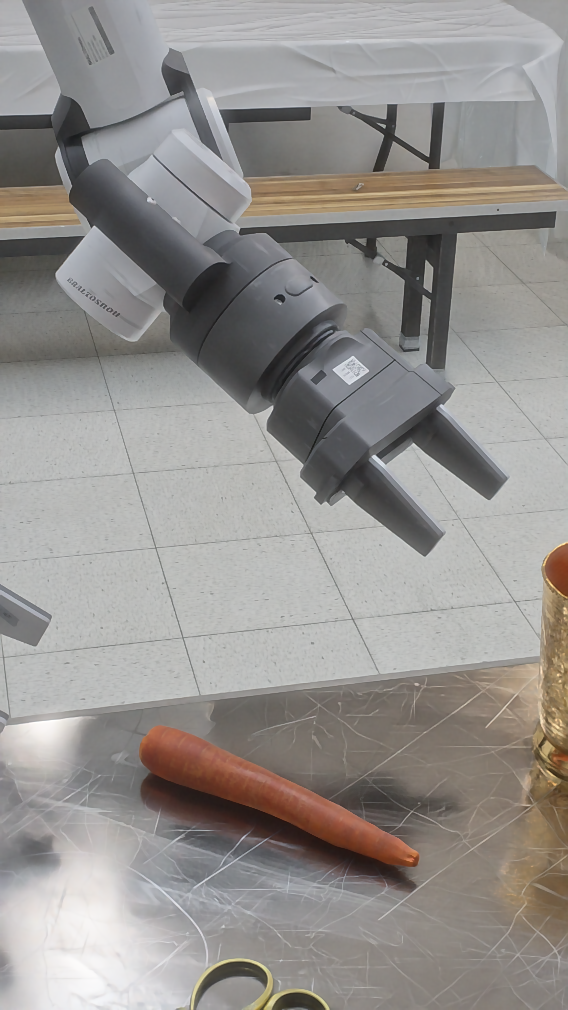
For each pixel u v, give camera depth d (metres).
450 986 0.712
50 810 0.813
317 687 0.919
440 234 3.307
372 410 0.842
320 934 0.739
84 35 1.082
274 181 3.373
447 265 3.340
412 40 3.254
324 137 4.490
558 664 0.819
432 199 3.291
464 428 0.884
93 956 0.722
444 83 3.332
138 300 0.892
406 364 0.884
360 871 0.779
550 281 4.103
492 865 0.786
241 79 3.220
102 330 3.706
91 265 0.887
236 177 0.897
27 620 0.803
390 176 3.433
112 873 0.772
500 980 0.717
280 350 0.845
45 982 0.707
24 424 3.232
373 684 0.923
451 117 4.124
